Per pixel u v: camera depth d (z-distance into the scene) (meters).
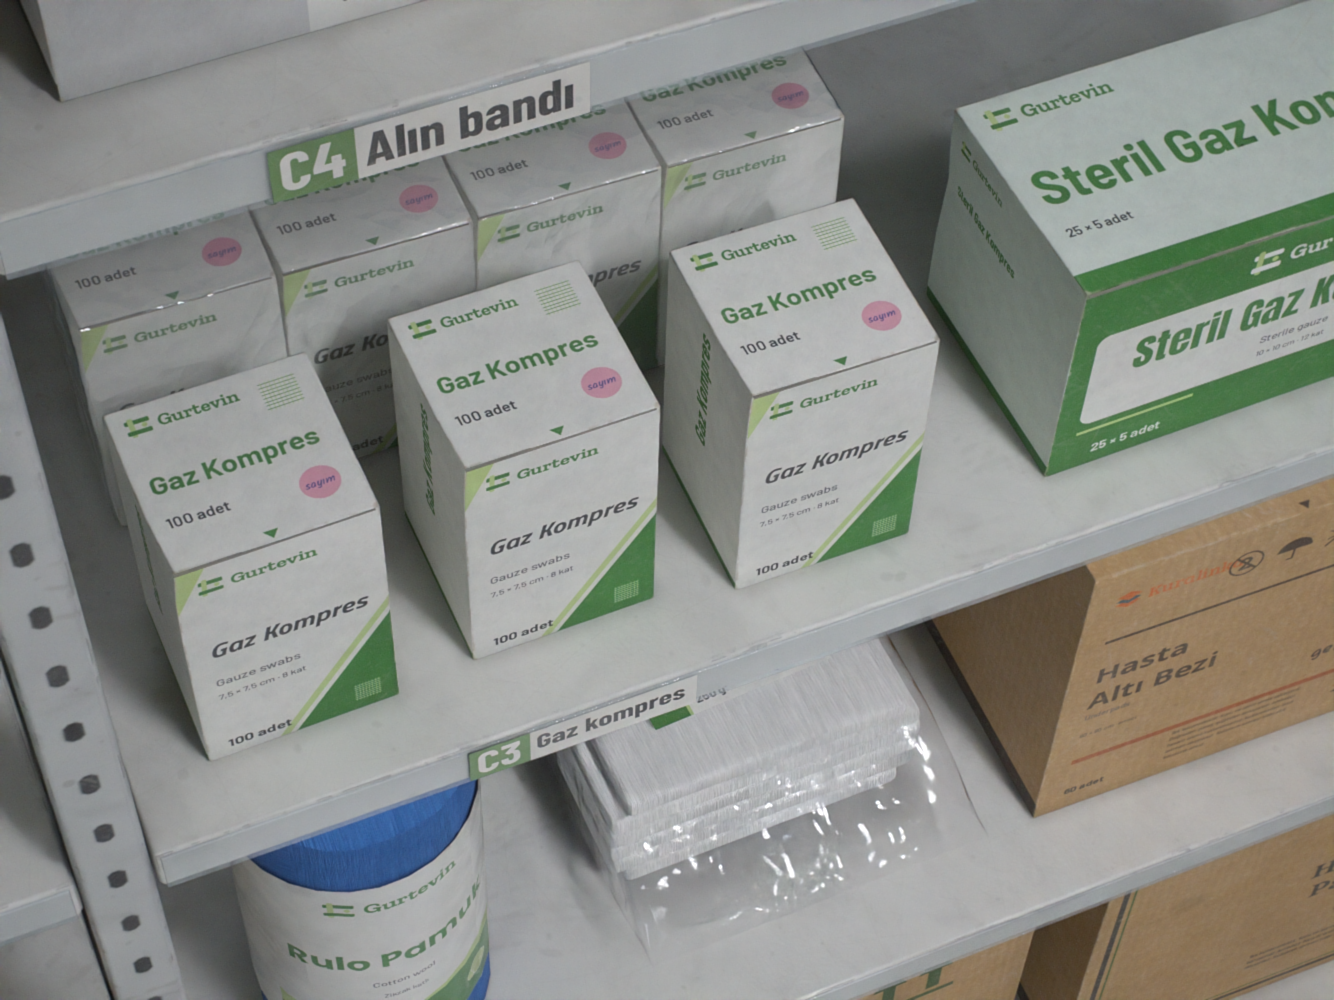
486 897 1.393
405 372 1.078
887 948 1.488
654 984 1.472
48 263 1.098
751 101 1.160
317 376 1.063
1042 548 1.188
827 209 1.122
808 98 1.161
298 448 1.041
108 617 1.153
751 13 0.843
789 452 1.101
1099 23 1.389
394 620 1.155
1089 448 1.206
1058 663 1.429
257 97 0.812
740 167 1.154
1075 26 1.387
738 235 1.112
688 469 1.180
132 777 1.105
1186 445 1.223
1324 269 1.171
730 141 1.144
